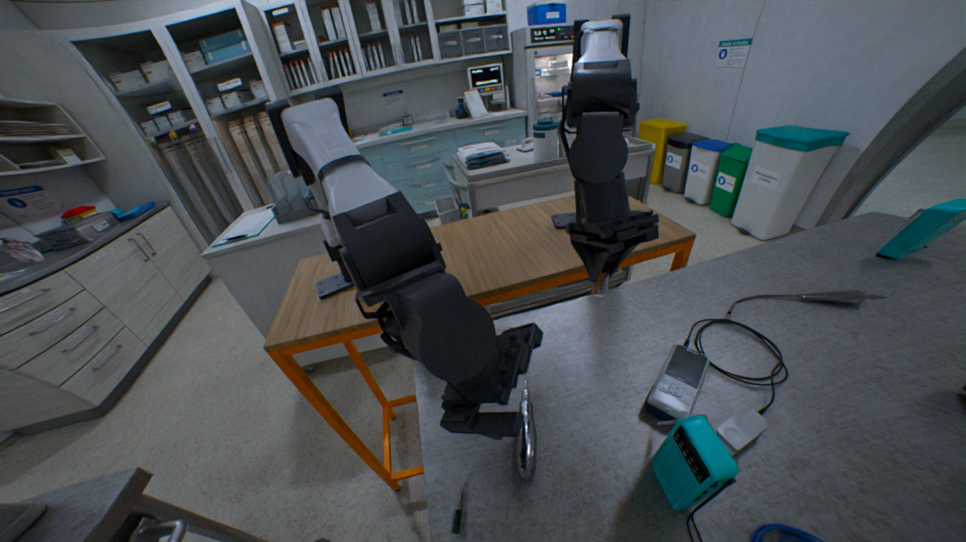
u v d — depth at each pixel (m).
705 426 0.244
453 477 0.348
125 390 1.696
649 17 2.757
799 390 0.342
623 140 0.265
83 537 0.358
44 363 1.306
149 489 1.157
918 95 1.353
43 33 1.623
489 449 0.370
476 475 0.346
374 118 2.961
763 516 0.253
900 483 0.259
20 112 1.767
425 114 3.020
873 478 0.263
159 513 0.457
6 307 1.241
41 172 1.795
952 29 1.283
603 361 0.450
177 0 2.047
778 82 1.842
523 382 0.444
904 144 1.487
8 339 1.226
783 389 0.349
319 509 1.055
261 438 1.338
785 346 0.399
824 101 1.635
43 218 1.754
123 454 1.315
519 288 0.618
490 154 1.354
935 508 0.247
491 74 2.648
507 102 2.864
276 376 1.661
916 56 1.347
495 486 0.332
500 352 0.292
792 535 0.239
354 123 2.947
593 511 0.292
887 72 1.413
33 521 0.385
